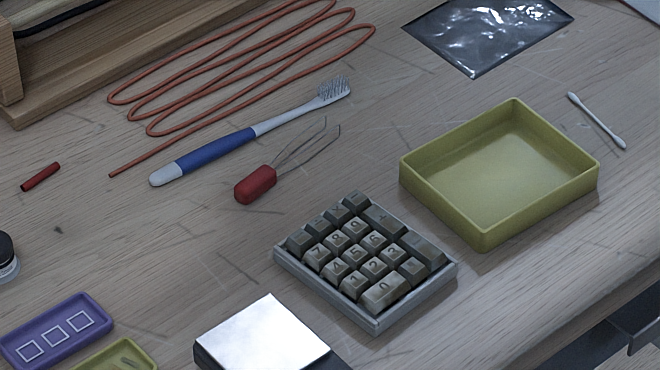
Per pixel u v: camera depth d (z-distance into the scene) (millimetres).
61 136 1306
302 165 1281
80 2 1427
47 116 1322
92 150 1294
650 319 1284
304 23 1400
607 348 1337
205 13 1392
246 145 1298
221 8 1396
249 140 1296
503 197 1251
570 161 1274
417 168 1271
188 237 1227
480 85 1348
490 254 1213
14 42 1389
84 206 1250
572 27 1400
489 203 1247
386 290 1154
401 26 1402
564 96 1338
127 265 1207
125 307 1178
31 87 1325
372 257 1194
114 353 1143
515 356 1147
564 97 1337
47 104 1314
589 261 1208
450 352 1147
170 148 1295
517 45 1384
